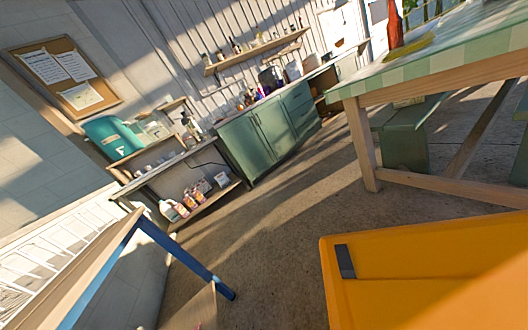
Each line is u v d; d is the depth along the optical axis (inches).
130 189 49.46
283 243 38.05
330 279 9.20
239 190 77.99
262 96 67.21
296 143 78.74
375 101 25.84
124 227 17.43
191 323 23.88
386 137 37.39
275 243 39.21
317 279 27.91
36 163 54.15
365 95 26.55
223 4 73.72
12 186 52.45
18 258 23.88
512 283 5.96
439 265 7.41
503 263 6.56
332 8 104.72
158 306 39.23
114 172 55.55
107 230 19.81
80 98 55.99
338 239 10.90
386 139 37.68
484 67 15.68
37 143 53.55
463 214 25.73
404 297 6.99
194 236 61.08
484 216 8.34
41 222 29.22
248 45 82.18
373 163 34.30
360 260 9.15
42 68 50.93
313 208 43.16
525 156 23.32
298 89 74.19
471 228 7.99
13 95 49.67
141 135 66.80
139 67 63.02
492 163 30.41
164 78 67.47
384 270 8.23
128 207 50.59
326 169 56.50
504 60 14.60
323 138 83.00
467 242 7.62
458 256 7.36
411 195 32.79
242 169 66.96
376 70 22.58
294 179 61.36
